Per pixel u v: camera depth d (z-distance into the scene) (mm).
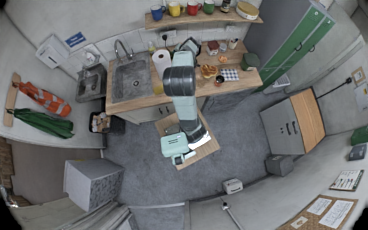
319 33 586
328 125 1630
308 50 856
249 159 1737
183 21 775
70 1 431
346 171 388
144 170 1687
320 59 1085
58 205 745
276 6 656
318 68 1170
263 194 1116
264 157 1736
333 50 790
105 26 799
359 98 680
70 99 1143
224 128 1896
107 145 1782
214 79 1133
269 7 735
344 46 569
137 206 1481
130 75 1337
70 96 1148
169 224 1394
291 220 449
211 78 1136
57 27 545
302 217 395
